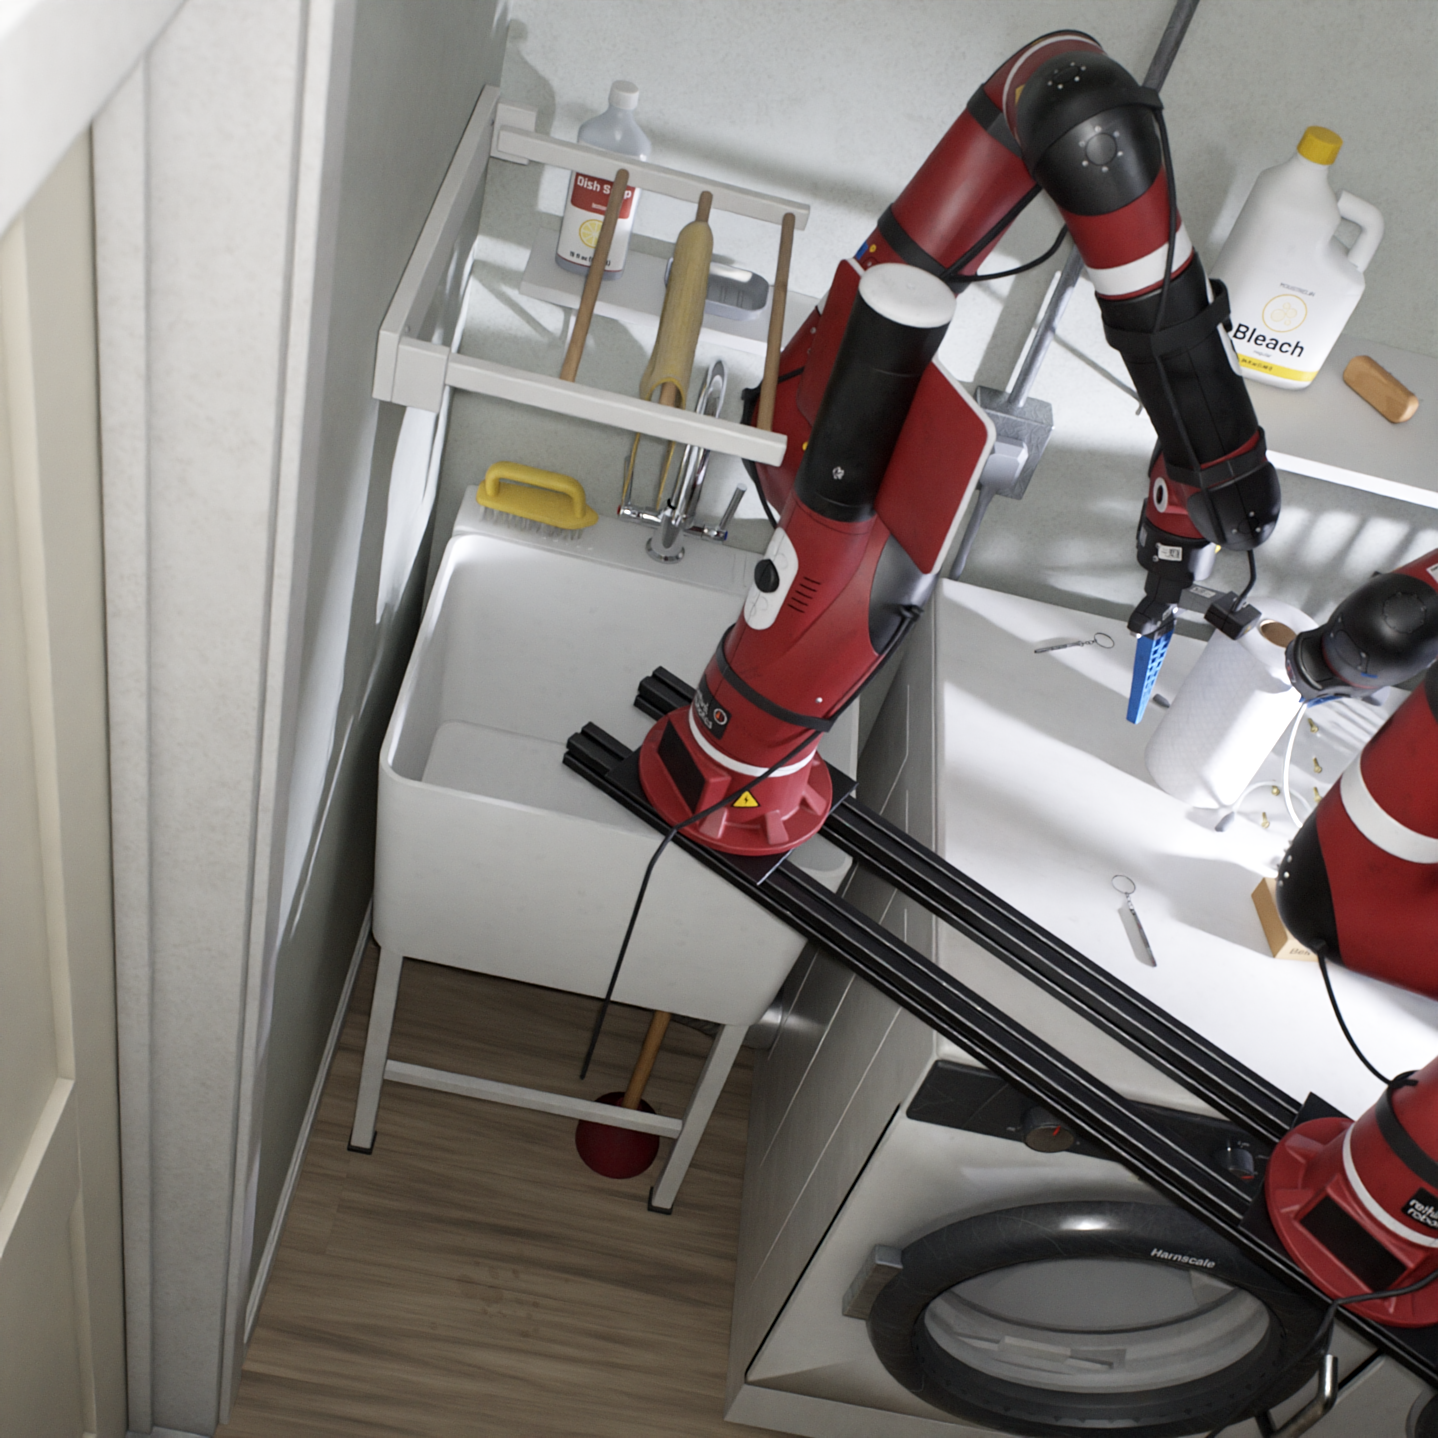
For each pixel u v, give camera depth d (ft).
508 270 6.838
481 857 6.571
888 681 8.213
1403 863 4.392
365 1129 8.210
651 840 6.389
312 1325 7.716
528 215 6.661
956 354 6.927
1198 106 6.131
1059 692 6.928
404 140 4.378
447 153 5.269
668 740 5.805
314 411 3.726
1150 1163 5.313
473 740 8.014
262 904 4.775
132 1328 6.513
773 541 5.157
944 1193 6.179
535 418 7.326
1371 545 7.408
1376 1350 6.839
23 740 3.683
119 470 3.612
